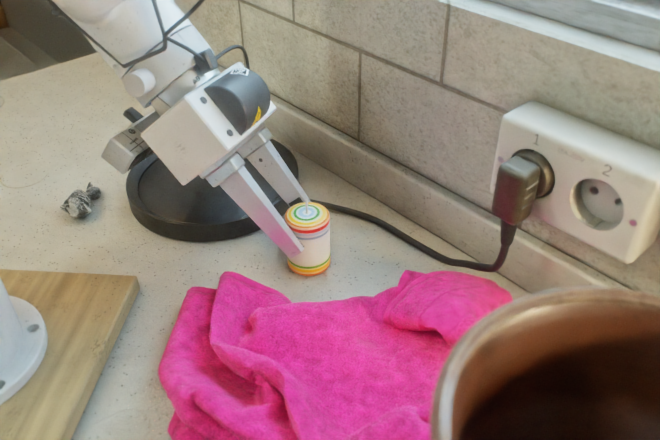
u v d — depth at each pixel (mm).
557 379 311
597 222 452
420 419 380
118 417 467
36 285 555
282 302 534
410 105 591
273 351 487
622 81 428
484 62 507
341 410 451
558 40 451
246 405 440
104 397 481
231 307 513
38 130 802
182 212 636
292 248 550
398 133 620
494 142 534
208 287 574
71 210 643
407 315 498
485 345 267
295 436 417
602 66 434
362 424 440
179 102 491
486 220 565
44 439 435
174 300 562
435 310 482
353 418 445
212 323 487
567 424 321
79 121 819
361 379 472
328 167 716
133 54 499
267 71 748
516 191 448
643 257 473
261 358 443
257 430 410
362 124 656
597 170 426
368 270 589
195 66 516
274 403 430
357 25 600
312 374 476
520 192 447
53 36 1280
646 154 421
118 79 915
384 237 626
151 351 516
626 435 315
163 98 517
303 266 574
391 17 563
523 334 278
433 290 505
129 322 542
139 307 555
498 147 482
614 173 417
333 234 631
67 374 478
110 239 630
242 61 781
